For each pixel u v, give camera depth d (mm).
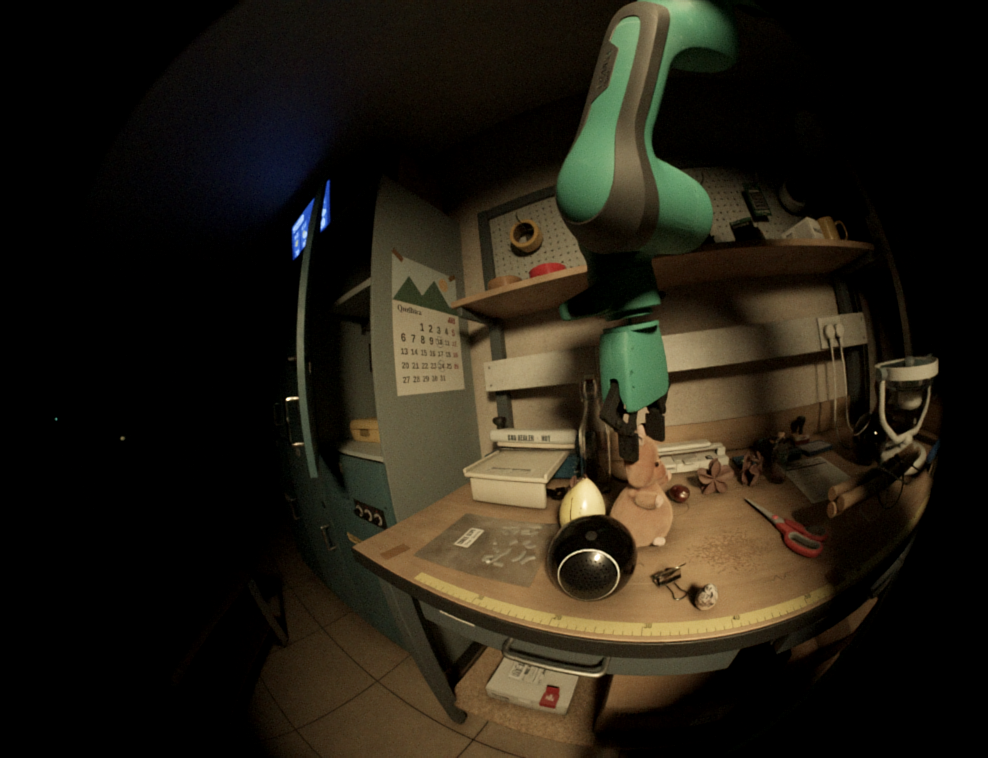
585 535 233
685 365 540
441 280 845
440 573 304
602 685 362
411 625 362
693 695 140
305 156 803
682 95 478
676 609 161
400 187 682
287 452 964
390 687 466
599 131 127
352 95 572
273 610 689
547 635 182
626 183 132
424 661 349
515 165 869
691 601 162
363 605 727
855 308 243
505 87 687
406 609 367
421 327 742
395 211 666
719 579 171
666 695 176
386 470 578
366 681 468
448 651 580
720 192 488
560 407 819
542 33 397
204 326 1990
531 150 831
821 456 261
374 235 601
